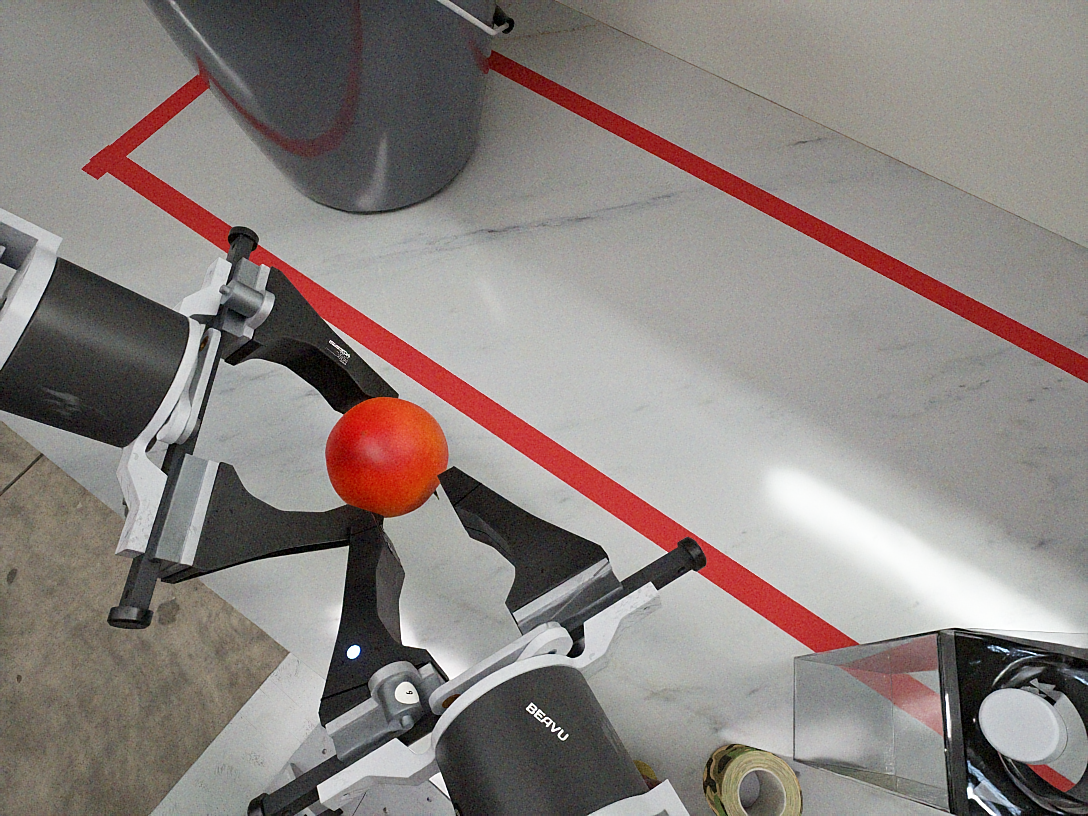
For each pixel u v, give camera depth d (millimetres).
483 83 581
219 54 451
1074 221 623
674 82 719
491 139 685
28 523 1295
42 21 749
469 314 603
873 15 584
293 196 654
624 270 623
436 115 539
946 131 627
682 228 643
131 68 721
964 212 653
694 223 645
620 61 731
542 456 550
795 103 694
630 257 629
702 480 543
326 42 433
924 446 556
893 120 648
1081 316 607
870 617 502
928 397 574
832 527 529
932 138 640
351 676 236
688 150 681
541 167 671
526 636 220
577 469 546
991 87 575
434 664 237
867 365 586
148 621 224
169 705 1170
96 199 651
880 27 589
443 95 526
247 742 727
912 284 619
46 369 213
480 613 501
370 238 635
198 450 550
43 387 215
